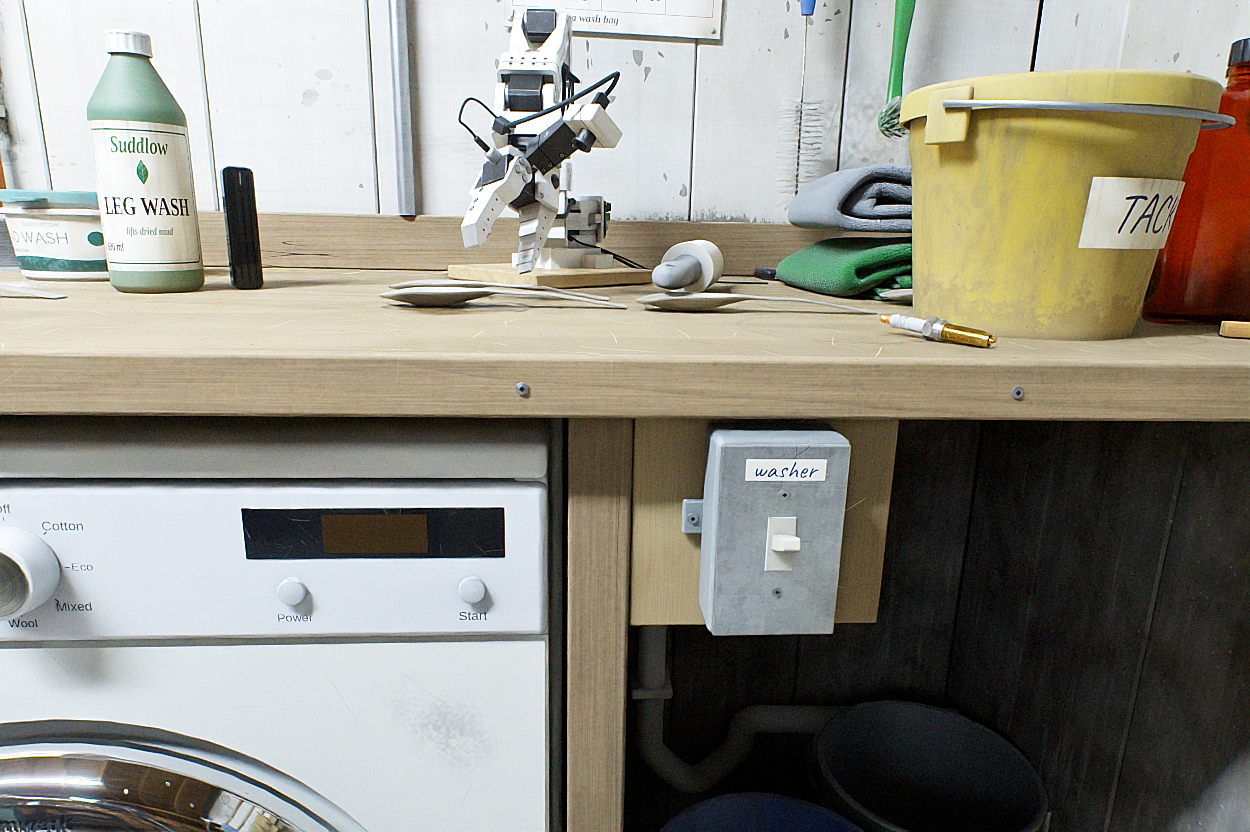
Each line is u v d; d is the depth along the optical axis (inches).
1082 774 36.37
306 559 18.23
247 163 39.36
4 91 37.87
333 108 39.00
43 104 38.11
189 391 16.32
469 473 18.07
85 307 23.02
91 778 17.98
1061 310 20.49
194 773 18.70
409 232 39.87
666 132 40.27
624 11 38.46
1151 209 19.76
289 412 16.56
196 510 17.77
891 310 27.03
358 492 17.93
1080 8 36.81
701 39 39.29
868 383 17.21
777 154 40.91
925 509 46.48
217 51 38.02
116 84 25.47
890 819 44.51
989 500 44.65
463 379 16.62
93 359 16.03
